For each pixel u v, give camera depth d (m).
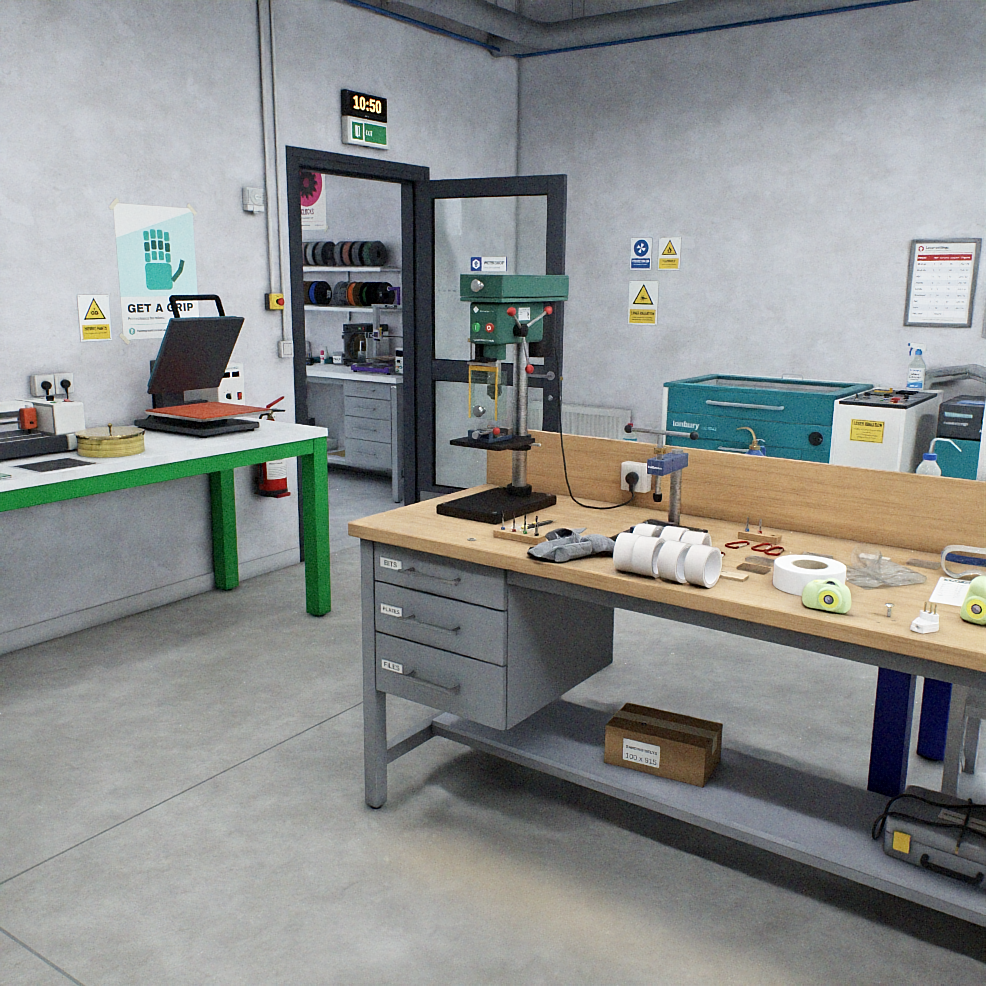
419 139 5.921
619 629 4.552
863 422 4.877
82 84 4.160
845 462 4.961
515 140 6.719
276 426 4.561
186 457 3.909
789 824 2.581
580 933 2.450
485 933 2.445
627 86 6.218
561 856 2.770
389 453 6.975
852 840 2.513
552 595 2.769
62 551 4.359
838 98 5.517
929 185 5.327
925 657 1.947
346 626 4.554
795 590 2.203
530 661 2.717
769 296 5.922
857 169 5.521
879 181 5.466
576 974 2.307
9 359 4.054
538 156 6.666
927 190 5.337
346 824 2.919
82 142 4.191
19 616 4.237
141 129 4.408
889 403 4.821
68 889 2.609
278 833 2.870
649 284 6.352
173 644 4.316
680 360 6.321
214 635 4.427
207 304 4.817
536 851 2.792
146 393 4.601
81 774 3.200
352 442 7.165
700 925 2.486
